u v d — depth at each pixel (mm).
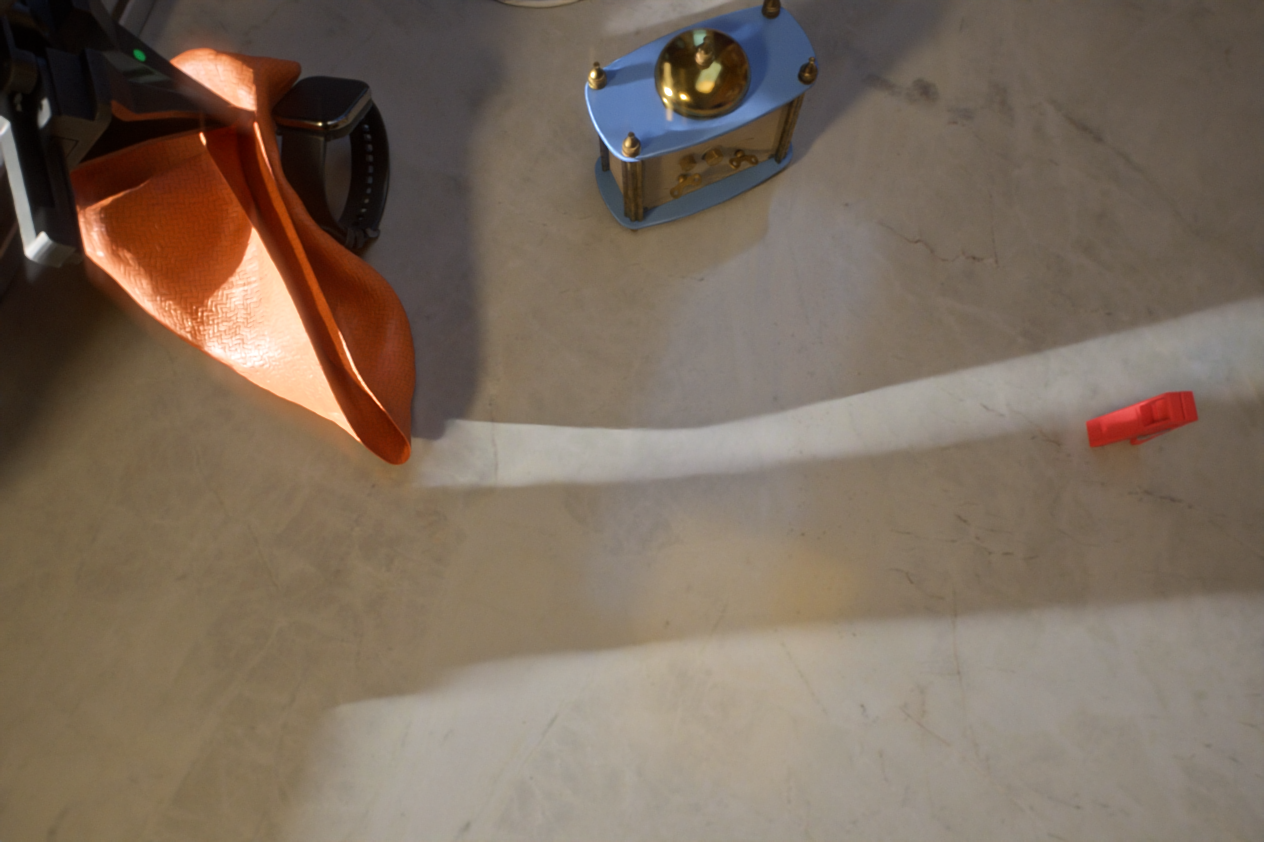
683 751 463
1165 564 481
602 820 456
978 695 467
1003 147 535
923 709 466
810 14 557
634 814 457
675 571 483
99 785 463
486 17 559
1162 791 457
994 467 493
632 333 513
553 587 482
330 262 475
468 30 557
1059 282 516
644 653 474
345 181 536
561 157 538
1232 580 479
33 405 508
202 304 490
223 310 489
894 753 462
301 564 486
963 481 492
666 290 518
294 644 477
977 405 501
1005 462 494
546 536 488
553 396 505
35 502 496
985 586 479
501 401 505
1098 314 512
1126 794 456
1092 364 506
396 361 493
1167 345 507
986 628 475
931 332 511
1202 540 484
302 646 477
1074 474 492
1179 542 483
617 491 493
